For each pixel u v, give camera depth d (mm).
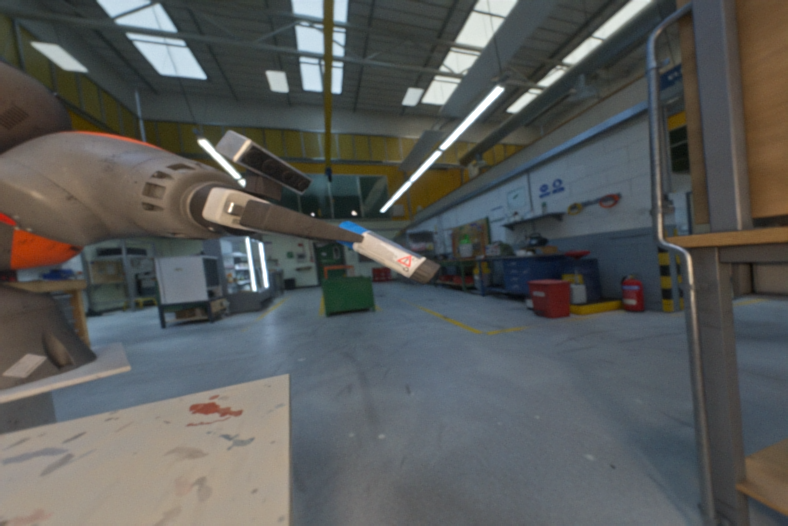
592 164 3009
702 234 514
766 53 446
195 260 3617
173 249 8073
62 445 199
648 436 906
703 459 547
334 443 983
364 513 697
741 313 2319
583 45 7357
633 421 989
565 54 7708
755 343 1639
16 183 194
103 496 149
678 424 955
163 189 215
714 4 468
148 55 6688
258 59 7105
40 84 277
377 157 9848
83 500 147
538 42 7158
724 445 542
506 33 4090
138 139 7589
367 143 9744
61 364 520
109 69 6883
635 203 2650
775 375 1245
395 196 6925
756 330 1867
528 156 3887
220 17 5846
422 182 10316
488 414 1096
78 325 2377
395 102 9399
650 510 653
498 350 1829
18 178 196
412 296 5000
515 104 10014
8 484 163
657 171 570
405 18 6216
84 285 2403
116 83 7072
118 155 224
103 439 203
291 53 5723
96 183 216
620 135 2700
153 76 7447
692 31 525
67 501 147
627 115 2532
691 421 966
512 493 725
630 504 671
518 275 3438
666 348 1658
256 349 2257
